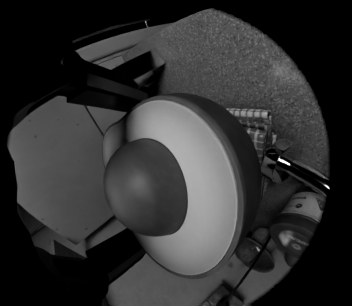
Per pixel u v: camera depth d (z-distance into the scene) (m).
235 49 0.177
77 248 0.634
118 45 0.409
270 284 0.332
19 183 0.367
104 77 0.058
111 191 0.050
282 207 0.281
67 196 0.478
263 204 0.325
